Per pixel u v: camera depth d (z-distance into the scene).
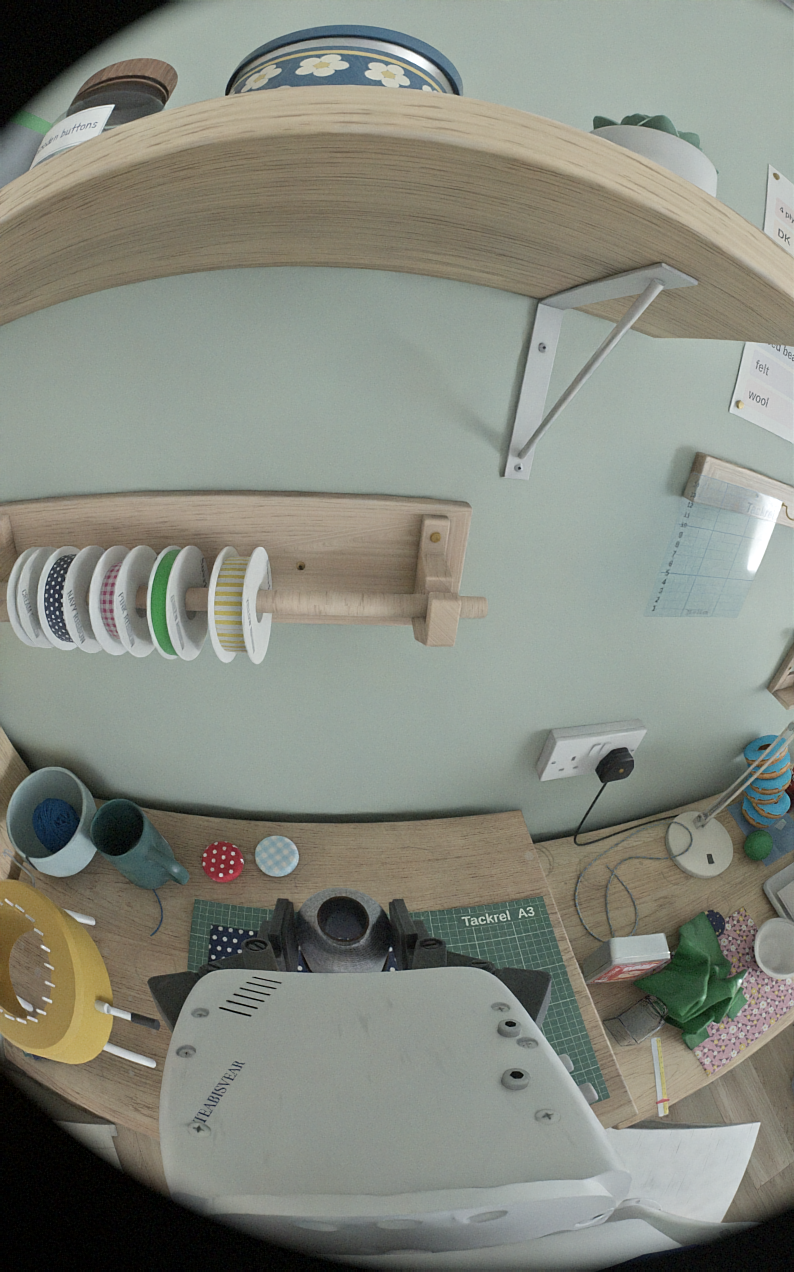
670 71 0.126
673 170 0.109
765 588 0.494
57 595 0.178
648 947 0.402
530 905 0.437
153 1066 0.113
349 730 0.437
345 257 0.191
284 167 0.073
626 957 0.388
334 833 0.481
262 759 0.432
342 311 0.235
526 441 0.317
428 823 0.529
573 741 0.506
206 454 0.259
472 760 0.515
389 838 0.495
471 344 0.271
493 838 0.525
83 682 0.314
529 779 0.573
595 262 0.155
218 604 0.219
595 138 0.070
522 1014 0.074
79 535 0.233
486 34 0.101
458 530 0.329
